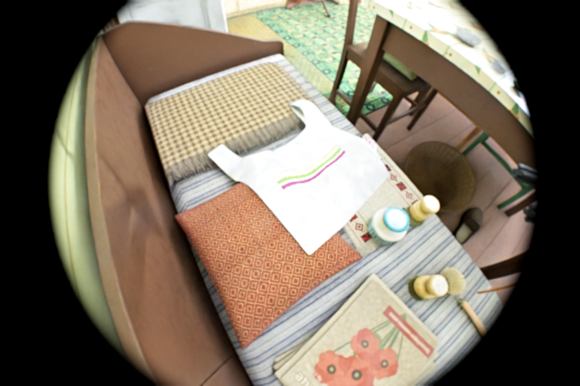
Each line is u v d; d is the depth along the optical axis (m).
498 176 1.187
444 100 1.506
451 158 1.172
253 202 0.472
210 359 0.326
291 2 2.269
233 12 1.973
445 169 1.182
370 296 0.437
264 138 0.670
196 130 0.640
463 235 0.984
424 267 0.496
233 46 0.818
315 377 0.362
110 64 0.558
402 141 1.280
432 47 0.495
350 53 0.989
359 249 0.514
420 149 1.173
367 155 0.580
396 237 0.484
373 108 1.404
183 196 0.565
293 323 0.433
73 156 0.308
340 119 0.724
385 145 1.258
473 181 1.046
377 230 0.491
